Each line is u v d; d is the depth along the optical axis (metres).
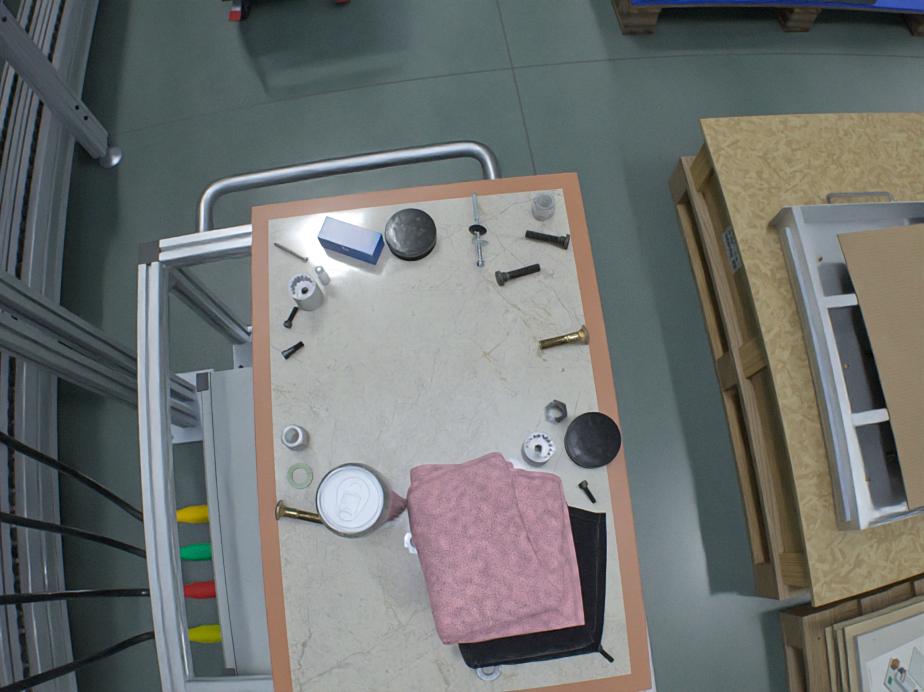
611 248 1.691
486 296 0.766
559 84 1.828
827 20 1.906
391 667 0.660
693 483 1.531
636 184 1.740
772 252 1.362
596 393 0.735
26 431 1.280
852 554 1.190
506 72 1.842
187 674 0.675
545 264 0.775
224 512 0.885
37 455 0.826
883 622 1.208
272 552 0.695
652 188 1.736
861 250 1.265
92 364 1.109
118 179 1.780
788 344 1.308
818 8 1.776
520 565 0.624
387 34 1.888
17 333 0.897
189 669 0.684
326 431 0.728
